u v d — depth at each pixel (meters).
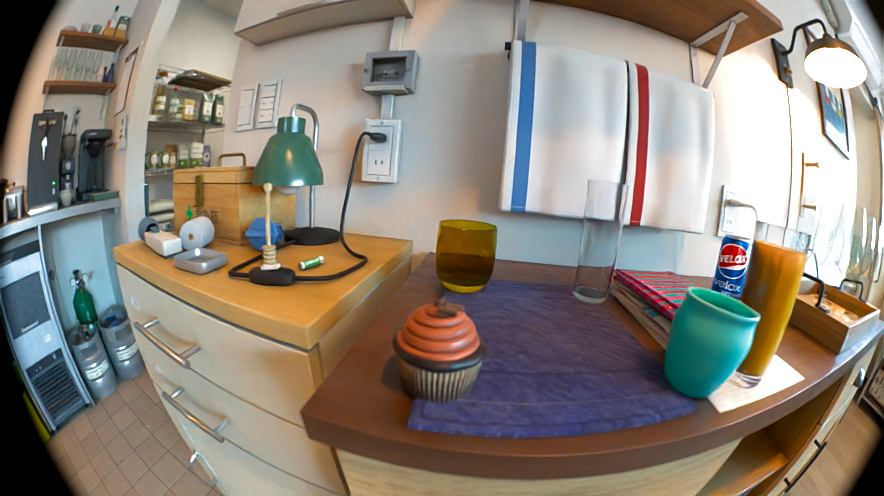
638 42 0.452
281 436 0.258
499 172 0.537
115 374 0.615
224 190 0.388
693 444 0.126
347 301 0.296
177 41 1.080
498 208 0.550
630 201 0.461
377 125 0.513
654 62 0.457
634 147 0.442
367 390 0.181
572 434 0.148
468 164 0.540
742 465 0.251
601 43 0.465
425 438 0.145
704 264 0.522
